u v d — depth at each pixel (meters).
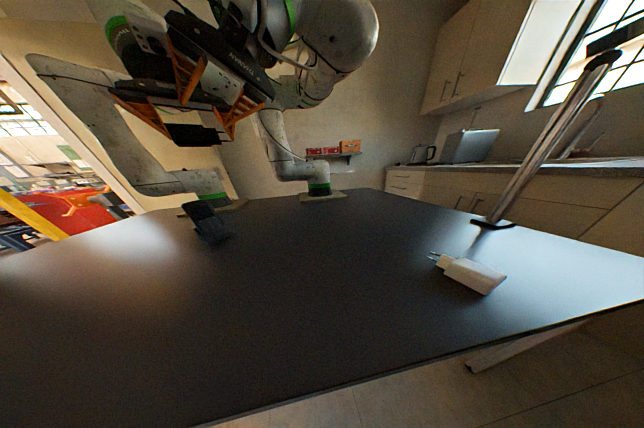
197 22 0.186
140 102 0.217
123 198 1.205
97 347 0.171
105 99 0.446
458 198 0.903
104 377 0.144
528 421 0.433
